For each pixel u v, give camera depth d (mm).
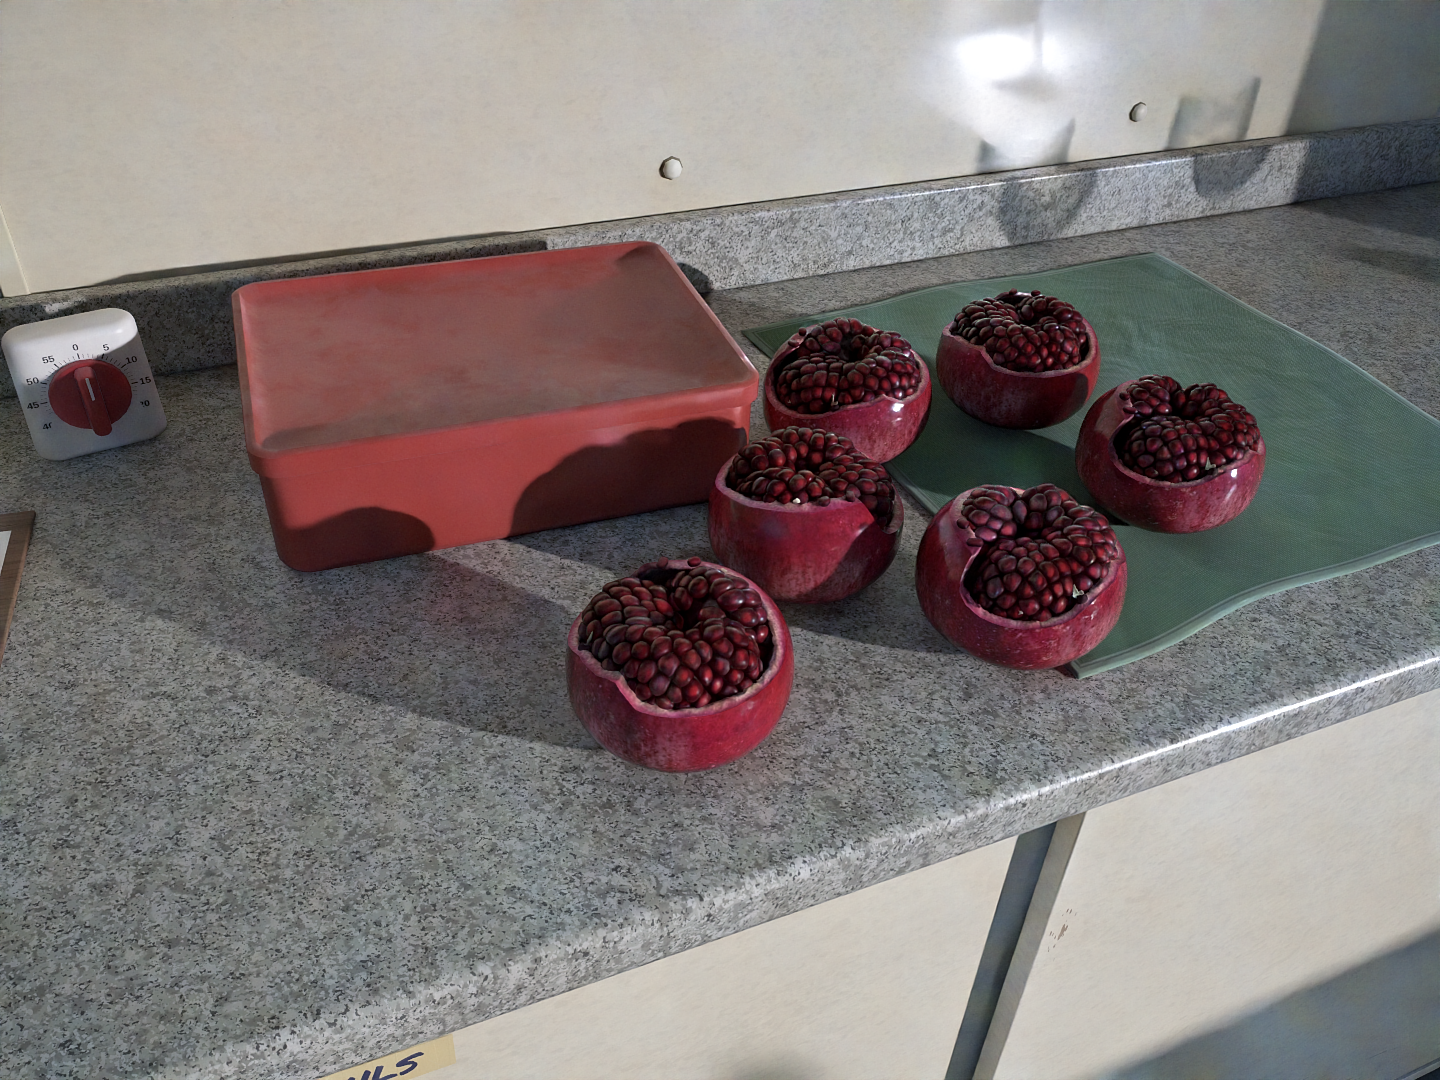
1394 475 738
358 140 754
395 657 576
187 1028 424
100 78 679
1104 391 805
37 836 485
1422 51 1072
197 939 452
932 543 573
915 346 843
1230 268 975
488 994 451
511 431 605
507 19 747
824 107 870
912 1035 768
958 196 937
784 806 514
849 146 897
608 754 533
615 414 621
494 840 494
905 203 921
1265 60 1007
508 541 651
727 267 891
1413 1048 1209
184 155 719
